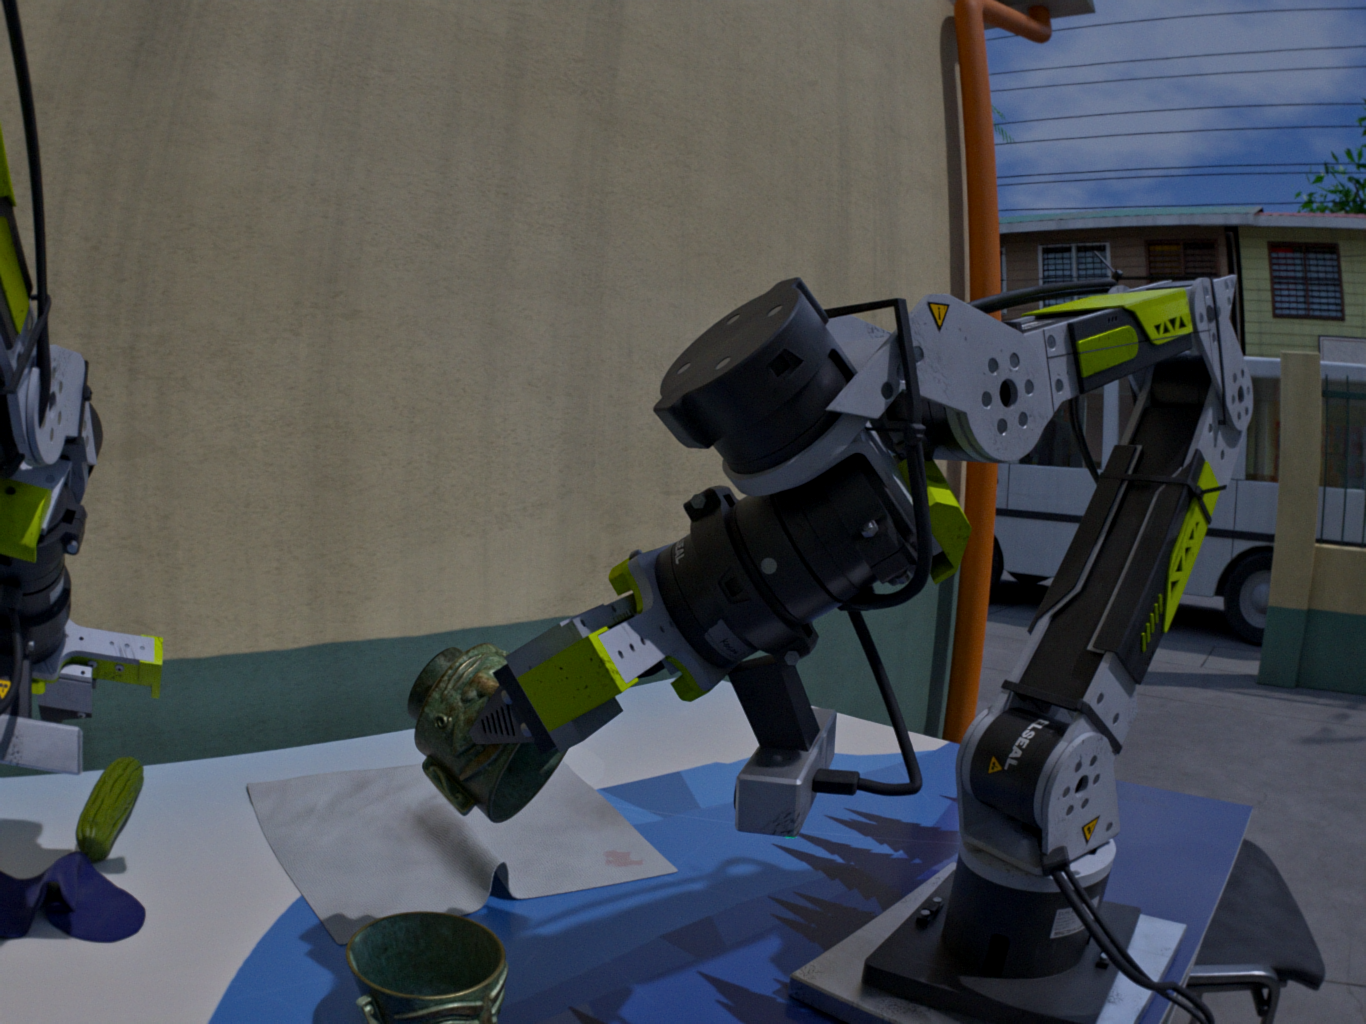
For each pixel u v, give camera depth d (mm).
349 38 784
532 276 1009
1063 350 337
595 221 1071
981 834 417
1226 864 513
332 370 832
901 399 332
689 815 682
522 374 1012
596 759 806
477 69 912
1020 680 417
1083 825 375
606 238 1088
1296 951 766
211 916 428
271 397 784
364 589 880
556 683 269
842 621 1567
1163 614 393
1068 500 5656
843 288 1493
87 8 551
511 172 969
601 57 1047
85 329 627
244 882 481
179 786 611
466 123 913
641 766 794
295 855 534
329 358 828
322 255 807
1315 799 2154
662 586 328
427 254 900
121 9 580
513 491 1017
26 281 243
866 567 306
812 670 1509
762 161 1306
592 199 1064
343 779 676
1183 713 3325
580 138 1039
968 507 1836
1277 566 3627
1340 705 3137
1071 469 5634
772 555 309
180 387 710
